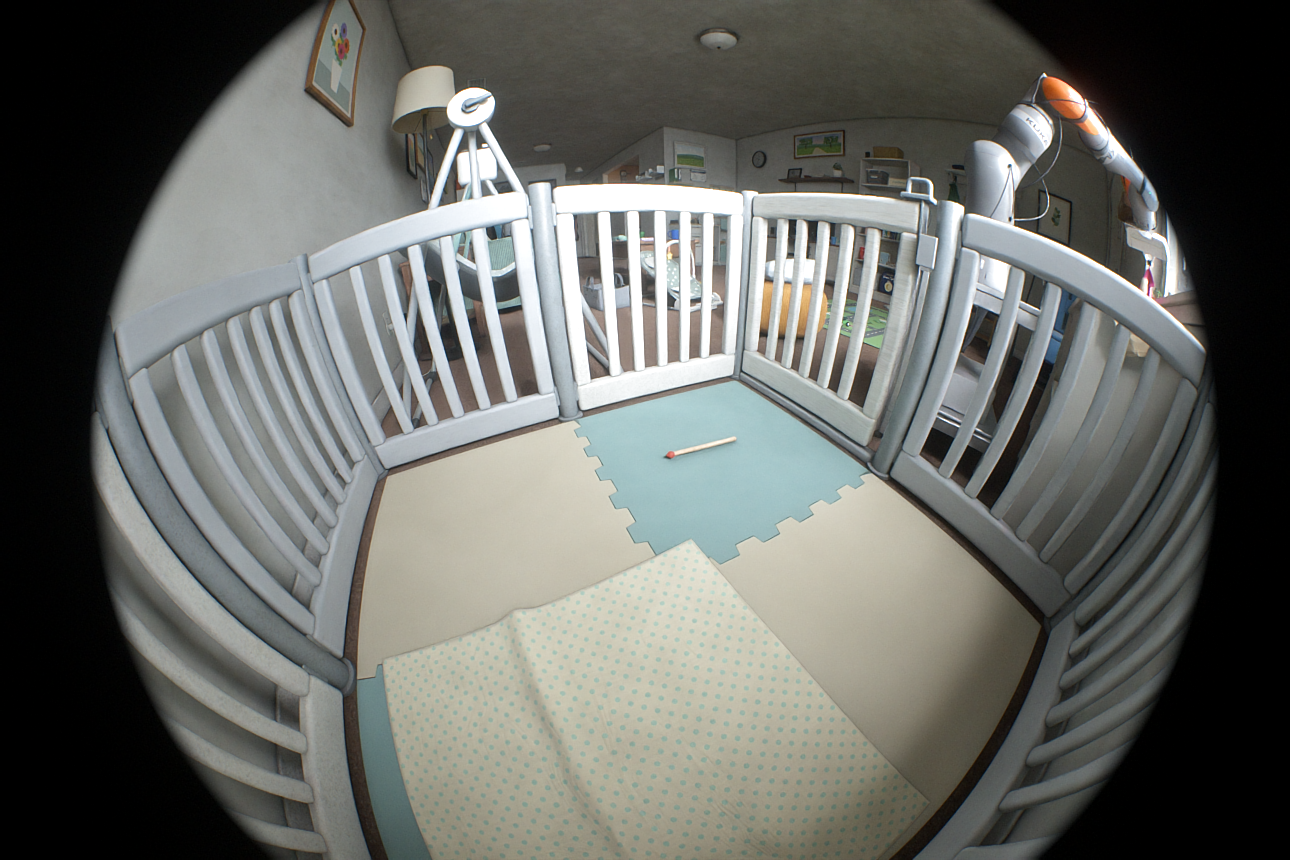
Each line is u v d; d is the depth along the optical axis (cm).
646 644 41.7
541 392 85.7
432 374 126.6
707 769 27.0
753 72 168.6
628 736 30.9
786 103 227.2
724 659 39.3
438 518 61.2
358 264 46.8
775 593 47.5
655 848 18.2
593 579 51.0
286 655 20.3
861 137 229.4
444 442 79.3
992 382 39.3
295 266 35.4
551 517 62.2
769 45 116.6
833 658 37.3
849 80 138.1
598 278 366.5
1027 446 66.9
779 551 54.1
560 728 30.1
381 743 23.6
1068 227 78.8
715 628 43.3
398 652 36.6
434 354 67.2
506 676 36.6
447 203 337.1
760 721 31.5
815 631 41.3
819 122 261.1
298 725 17.7
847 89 156.3
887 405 77.3
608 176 598.3
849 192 289.7
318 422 47.3
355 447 62.0
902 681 31.7
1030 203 105.2
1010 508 48.5
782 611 44.7
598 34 111.5
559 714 31.8
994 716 20.6
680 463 74.8
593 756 28.2
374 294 103.5
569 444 82.0
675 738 30.6
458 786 22.0
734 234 82.9
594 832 19.8
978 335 206.3
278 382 33.8
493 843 16.3
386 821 13.4
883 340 59.4
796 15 68.8
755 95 220.7
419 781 20.8
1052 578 28.8
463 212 52.4
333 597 37.0
